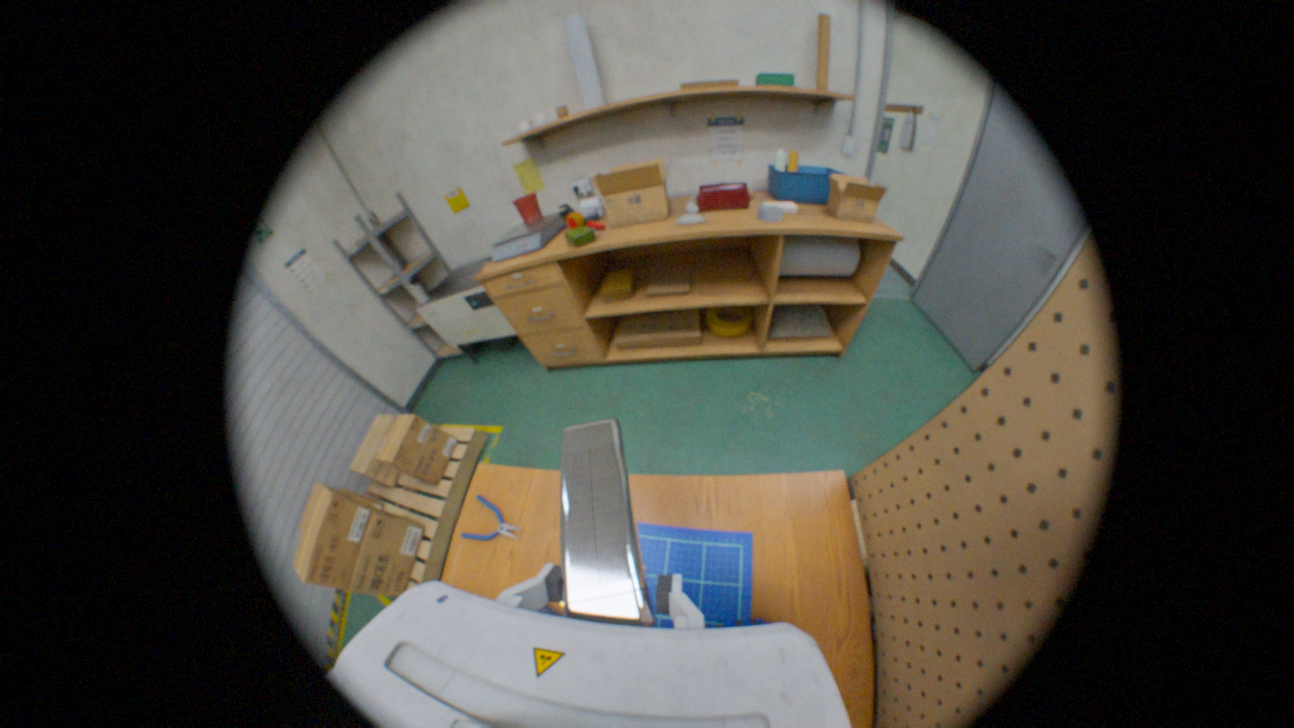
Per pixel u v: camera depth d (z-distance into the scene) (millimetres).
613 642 76
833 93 682
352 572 567
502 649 63
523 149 1105
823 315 1485
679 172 1270
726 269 1465
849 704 153
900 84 1091
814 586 252
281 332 653
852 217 907
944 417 160
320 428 942
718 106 950
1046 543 55
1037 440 75
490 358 2051
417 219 1344
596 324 1536
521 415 1589
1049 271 557
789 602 247
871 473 269
